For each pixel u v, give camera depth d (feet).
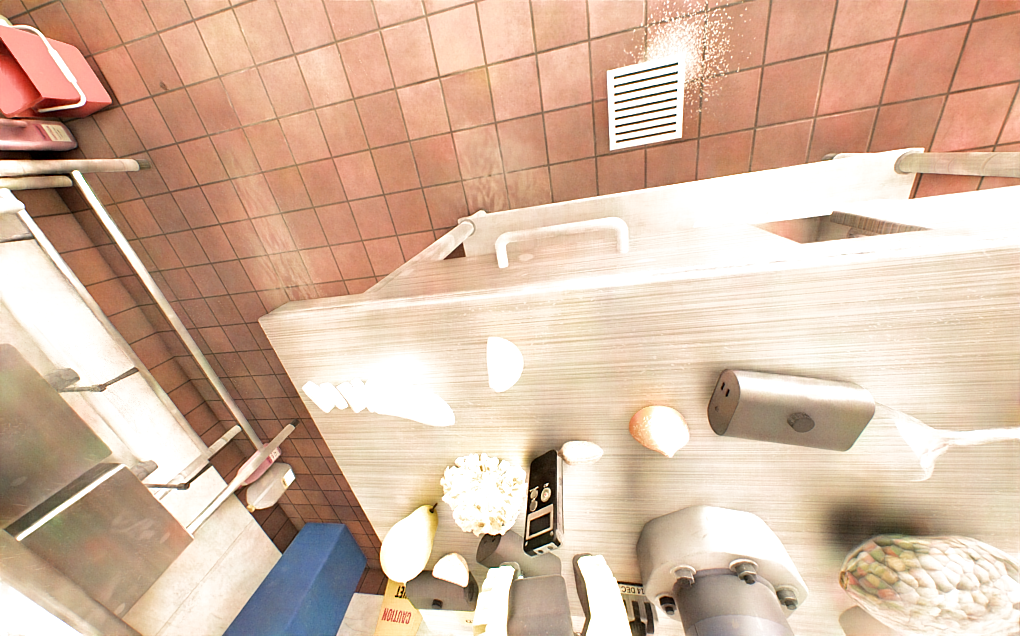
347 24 3.173
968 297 0.748
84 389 3.412
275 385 5.565
